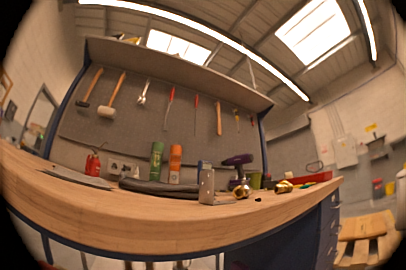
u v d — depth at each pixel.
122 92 0.723
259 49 2.522
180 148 0.691
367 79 1.849
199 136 0.901
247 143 1.108
